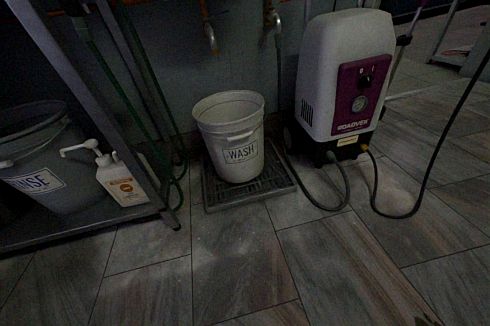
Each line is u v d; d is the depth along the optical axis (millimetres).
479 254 672
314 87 799
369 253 714
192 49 886
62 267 830
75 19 457
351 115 827
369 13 692
